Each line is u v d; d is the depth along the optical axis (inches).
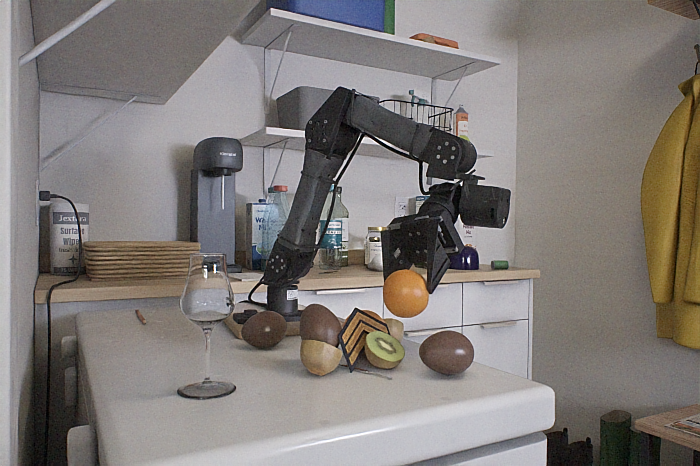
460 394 25.20
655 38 77.65
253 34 71.32
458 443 23.59
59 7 38.82
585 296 87.74
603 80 84.99
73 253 60.95
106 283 52.96
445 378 27.86
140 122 68.78
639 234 79.68
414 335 66.97
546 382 94.63
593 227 86.48
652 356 77.89
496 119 98.47
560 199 92.14
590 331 86.90
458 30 93.78
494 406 24.66
